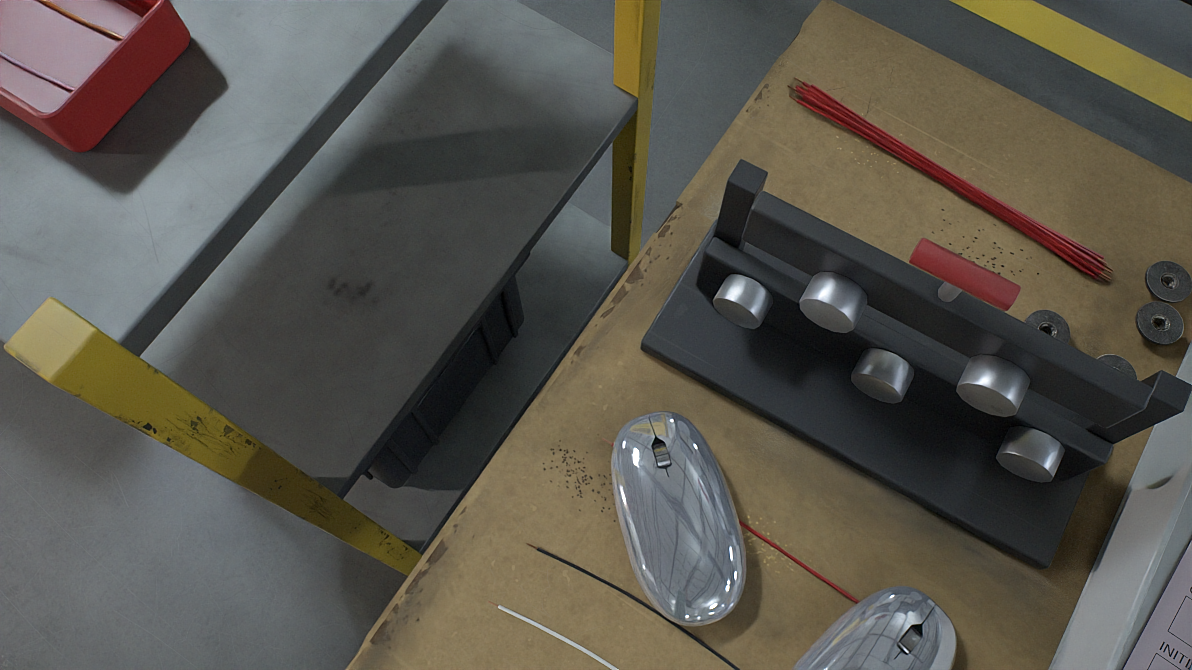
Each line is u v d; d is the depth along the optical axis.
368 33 0.494
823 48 0.608
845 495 0.513
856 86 0.598
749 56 1.554
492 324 1.123
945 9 1.583
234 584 1.279
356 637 1.255
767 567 0.500
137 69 0.467
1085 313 0.547
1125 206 0.569
